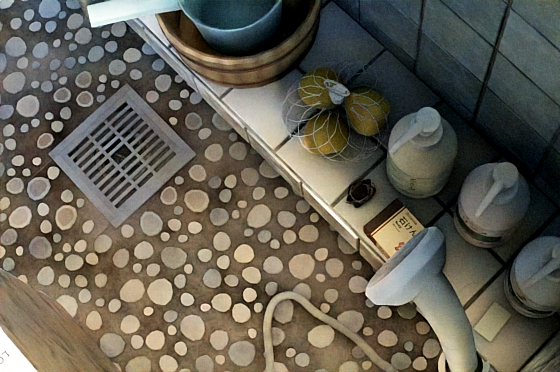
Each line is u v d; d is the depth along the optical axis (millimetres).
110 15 1246
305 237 1710
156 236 1731
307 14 1377
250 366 1655
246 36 1286
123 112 1801
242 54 1352
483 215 1175
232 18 1378
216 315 1684
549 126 1128
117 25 1852
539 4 932
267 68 1296
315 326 1667
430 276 683
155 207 1747
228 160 1763
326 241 1708
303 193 1385
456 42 1164
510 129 1231
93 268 1722
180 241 1723
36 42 1858
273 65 1293
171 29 1293
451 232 1288
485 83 1196
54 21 1866
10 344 1000
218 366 1658
